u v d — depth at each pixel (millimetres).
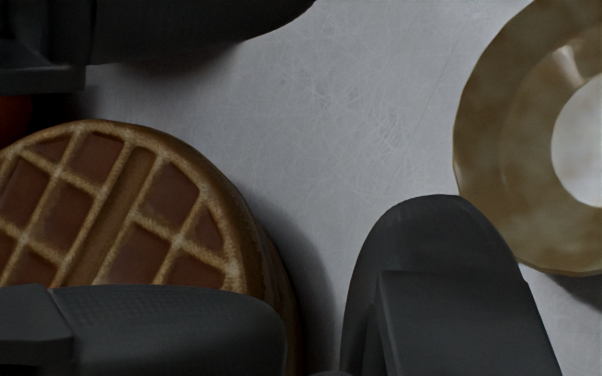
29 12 178
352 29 563
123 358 195
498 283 150
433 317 143
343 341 160
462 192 488
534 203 487
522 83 501
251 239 516
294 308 531
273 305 510
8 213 575
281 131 566
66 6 173
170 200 534
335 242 537
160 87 606
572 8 493
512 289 149
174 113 598
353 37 562
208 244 517
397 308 144
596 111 490
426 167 527
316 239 542
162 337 198
